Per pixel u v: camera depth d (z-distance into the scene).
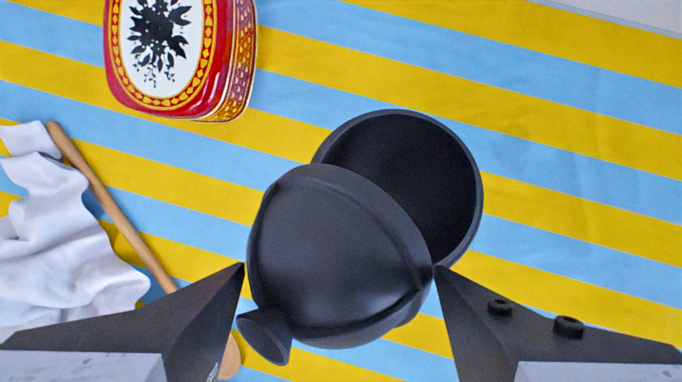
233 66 0.278
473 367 0.094
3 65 0.342
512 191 0.320
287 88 0.323
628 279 0.322
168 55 0.255
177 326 0.084
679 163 0.305
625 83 0.300
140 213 0.351
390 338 0.348
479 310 0.094
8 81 0.344
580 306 0.329
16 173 0.328
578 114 0.306
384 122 0.156
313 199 0.123
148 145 0.341
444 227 0.160
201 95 0.257
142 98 0.261
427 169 0.169
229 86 0.280
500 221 0.324
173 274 0.357
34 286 0.297
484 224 0.326
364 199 0.119
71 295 0.318
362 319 0.118
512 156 0.315
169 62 0.256
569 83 0.304
